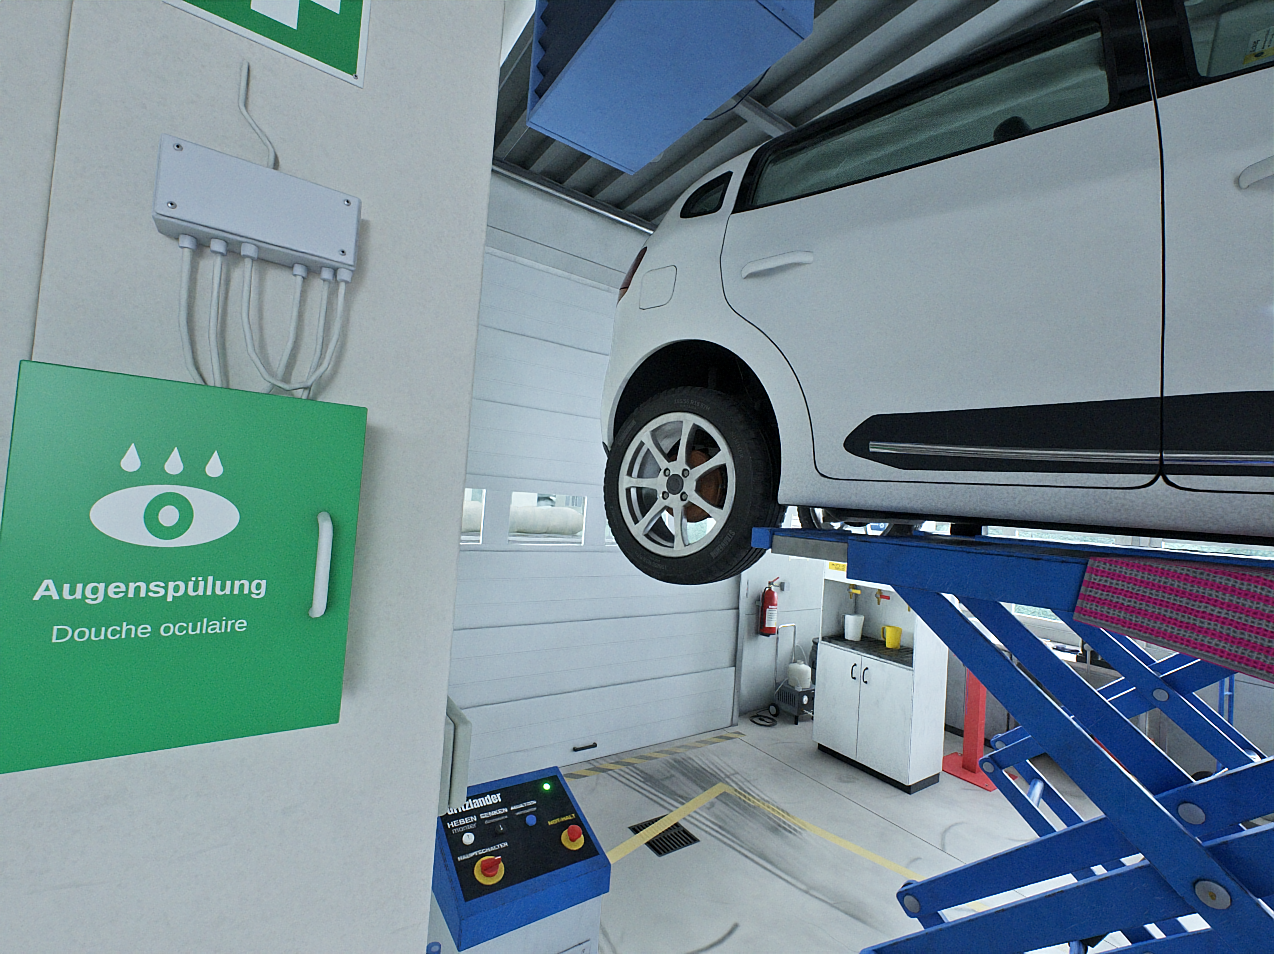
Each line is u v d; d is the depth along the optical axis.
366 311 0.643
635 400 1.974
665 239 1.825
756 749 4.296
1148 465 0.988
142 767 0.536
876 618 4.468
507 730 3.565
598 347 4.090
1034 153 1.147
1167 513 0.978
